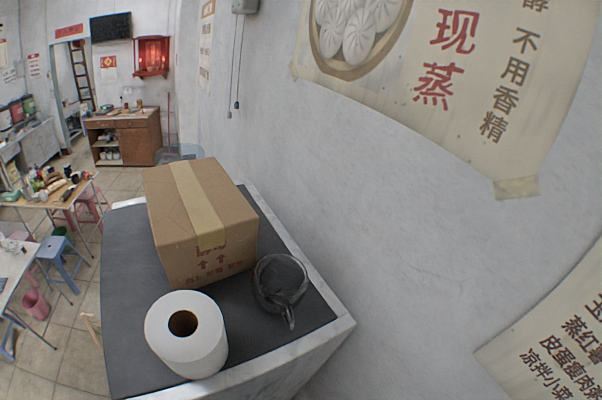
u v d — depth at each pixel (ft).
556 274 0.540
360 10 1.038
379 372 1.492
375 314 1.453
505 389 0.661
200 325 0.904
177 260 1.164
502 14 0.509
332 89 1.394
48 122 8.951
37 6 5.367
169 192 1.380
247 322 1.273
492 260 0.775
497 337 0.730
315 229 1.891
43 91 8.267
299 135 1.819
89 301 5.147
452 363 0.960
